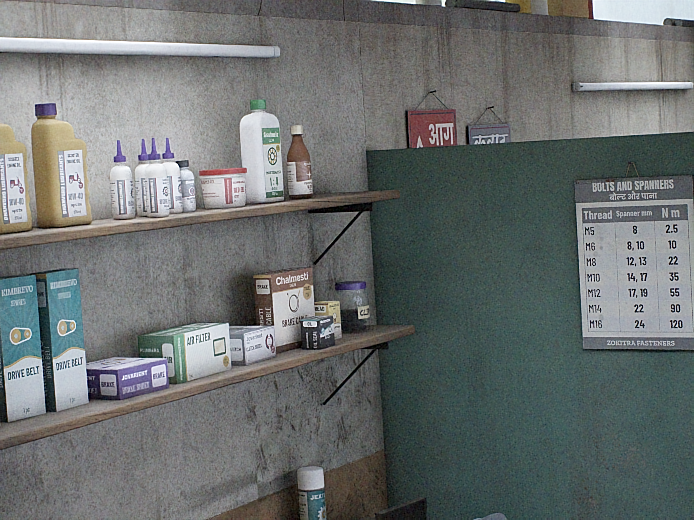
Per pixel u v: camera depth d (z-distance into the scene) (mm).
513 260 4257
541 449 4267
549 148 4180
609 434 4171
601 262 4130
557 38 5585
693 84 6787
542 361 4243
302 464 4135
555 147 4172
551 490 4264
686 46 6738
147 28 3617
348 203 3957
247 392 3929
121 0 3540
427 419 4424
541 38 5469
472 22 5021
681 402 4070
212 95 3826
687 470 4079
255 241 3970
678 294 4039
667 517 4116
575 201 4159
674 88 6520
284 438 4066
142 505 3571
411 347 4428
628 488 4159
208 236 3802
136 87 3579
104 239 3475
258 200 3772
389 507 4506
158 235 3638
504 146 4241
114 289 3501
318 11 4242
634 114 6206
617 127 6052
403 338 4437
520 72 5319
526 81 5358
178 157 3707
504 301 4281
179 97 3715
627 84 6064
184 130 3729
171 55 3677
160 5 3660
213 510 3799
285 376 4075
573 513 4240
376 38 4503
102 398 3247
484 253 4296
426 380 4414
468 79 4990
